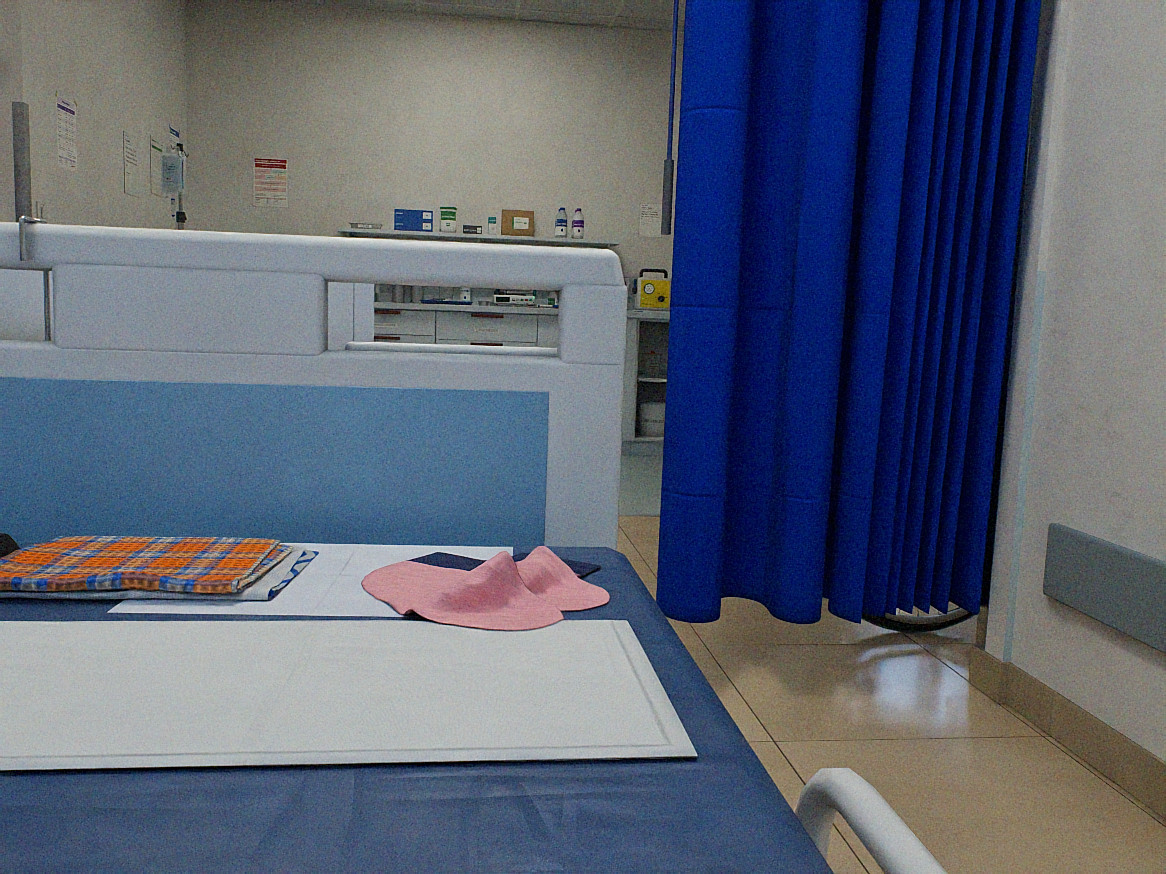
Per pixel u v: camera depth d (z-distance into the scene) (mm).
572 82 6307
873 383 2160
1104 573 1933
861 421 2190
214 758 486
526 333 5970
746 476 2353
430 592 778
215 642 648
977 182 2206
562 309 1024
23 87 3832
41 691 557
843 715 2201
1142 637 1821
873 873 1571
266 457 1002
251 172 6141
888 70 2102
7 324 1177
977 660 2390
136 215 5175
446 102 6229
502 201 6346
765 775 509
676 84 6387
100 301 965
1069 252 2106
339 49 6114
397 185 6256
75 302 963
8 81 3820
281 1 6017
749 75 2068
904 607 2333
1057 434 2135
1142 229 1880
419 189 6275
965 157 2178
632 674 618
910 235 2159
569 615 748
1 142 3843
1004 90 2119
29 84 3884
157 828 426
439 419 1018
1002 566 2303
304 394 999
